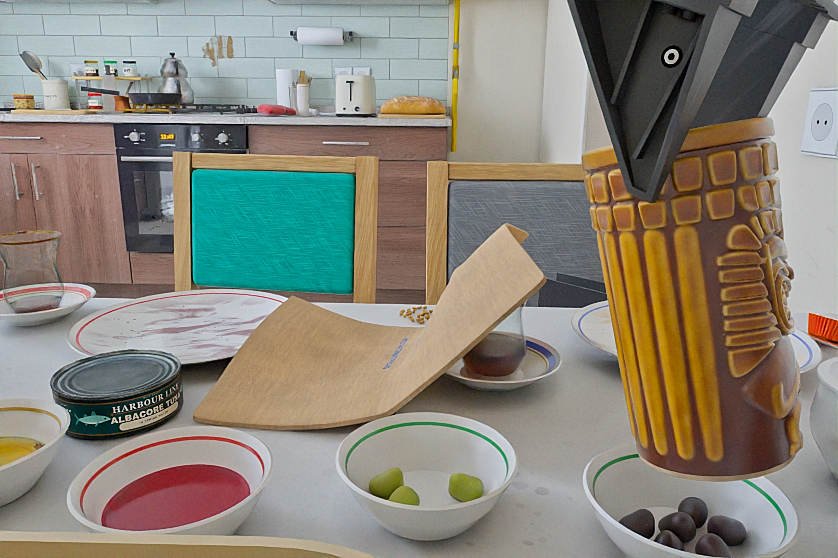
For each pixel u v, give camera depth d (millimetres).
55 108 3320
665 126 254
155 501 342
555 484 388
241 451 372
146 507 337
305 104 3024
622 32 260
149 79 3364
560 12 2922
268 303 678
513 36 3312
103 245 3070
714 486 353
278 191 1218
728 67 312
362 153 2916
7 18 3379
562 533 344
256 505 365
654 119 250
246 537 223
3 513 355
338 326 618
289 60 3382
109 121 2882
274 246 1233
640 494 359
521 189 1106
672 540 310
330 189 1200
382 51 3354
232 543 220
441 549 330
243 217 1237
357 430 380
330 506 364
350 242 1208
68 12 3360
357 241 1207
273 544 220
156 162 2931
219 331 624
